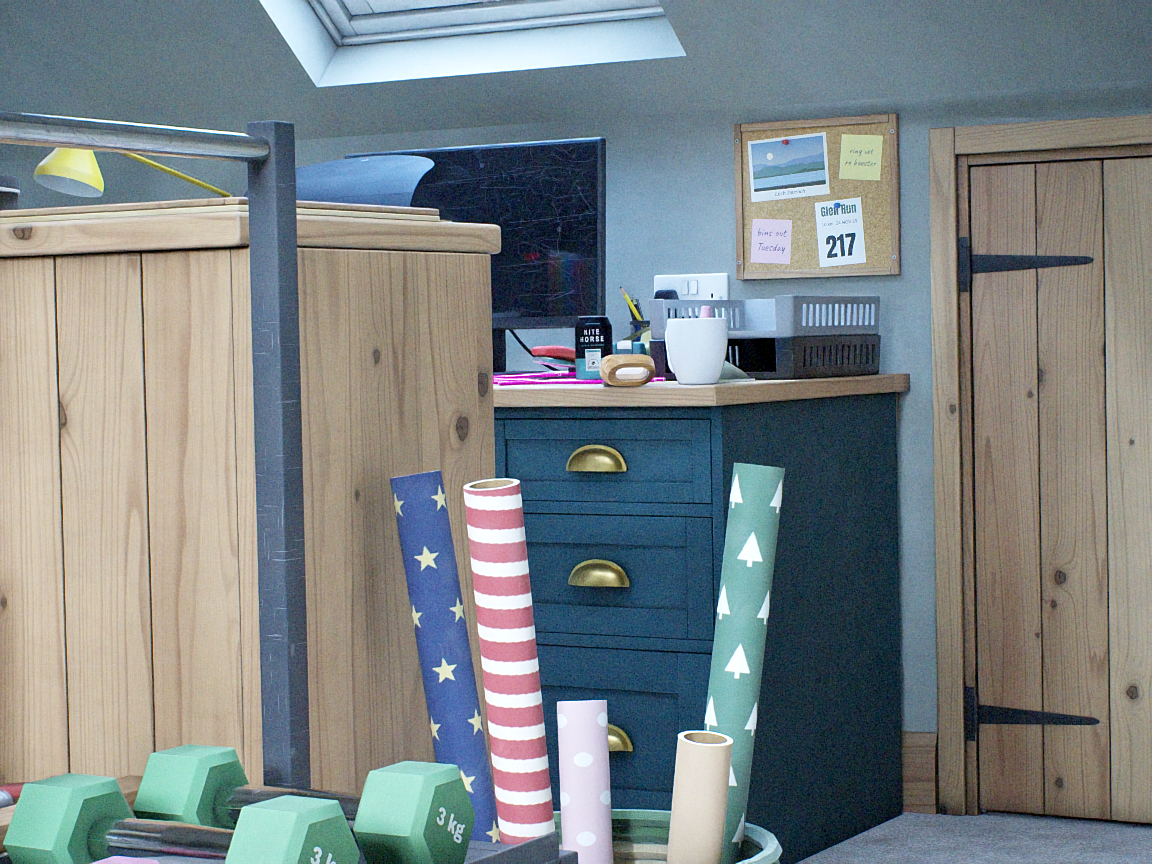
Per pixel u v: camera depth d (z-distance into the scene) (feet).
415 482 6.414
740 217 13.985
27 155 16.695
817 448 12.580
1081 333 13.042
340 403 6.436
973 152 13.261
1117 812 13.057
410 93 14.846
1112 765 13.059
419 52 14.871
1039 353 13.165
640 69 14.010
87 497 6.417
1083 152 12.991
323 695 6.373
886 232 13.557
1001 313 13.262
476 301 7.004
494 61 14.500
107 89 15.794
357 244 6.503
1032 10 12.681
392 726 6.644
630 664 11.960
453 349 6.901
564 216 13.877
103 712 6.422
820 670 12.615
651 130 14.301
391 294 6.637
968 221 13.336
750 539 6.474
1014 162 13.188
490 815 6.439
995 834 12.968
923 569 13.564
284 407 5.635
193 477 6.237
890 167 13.510
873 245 13.599
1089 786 13.128
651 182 14.316
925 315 13.494
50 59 15.728
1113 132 12.864
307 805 4.751
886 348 13.618
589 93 14.320
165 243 6.179
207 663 6.240
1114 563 13.006
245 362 6.133
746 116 13.989
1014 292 13.220
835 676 12.775
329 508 6.395
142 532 6.329
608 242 14.478
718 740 6.150
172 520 6.277
